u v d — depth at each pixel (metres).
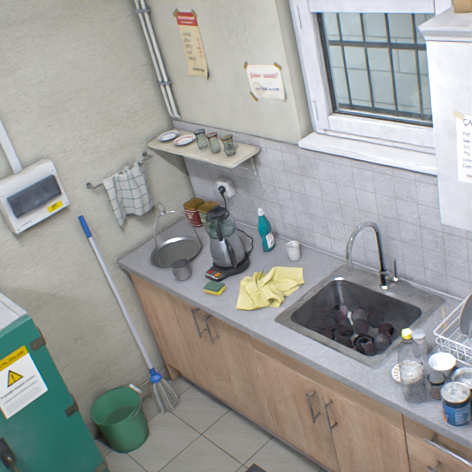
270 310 2.805
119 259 3.486
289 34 2.594
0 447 2.774
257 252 3.214
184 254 3.350
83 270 3.354
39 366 2.805
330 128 2.692
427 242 2.553
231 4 2.685
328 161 2.730
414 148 2.451
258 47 2.699
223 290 2.997
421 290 2.679
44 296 3.242
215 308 2.908
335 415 2.663
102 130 3.222
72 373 3.471
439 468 2.305
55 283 3.265
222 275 3.072
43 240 3.161
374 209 2.677
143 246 3.527
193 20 2.917
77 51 3.030
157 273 3.265
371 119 2.541
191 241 3.445
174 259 3.332
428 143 2.362
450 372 2.242
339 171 2.713
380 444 2.519
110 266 3.459
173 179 3.589
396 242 2.682
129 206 3.371
